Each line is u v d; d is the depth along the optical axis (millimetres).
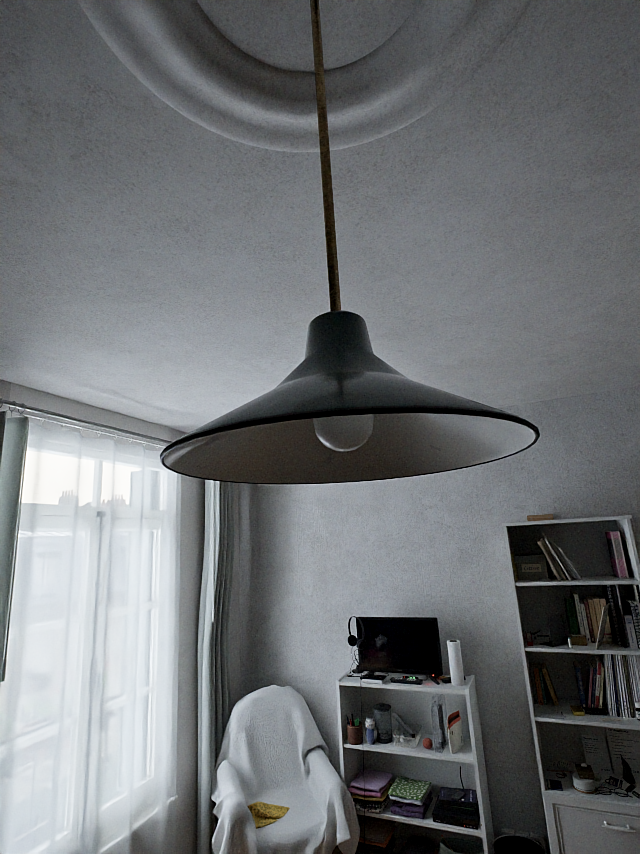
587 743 2435
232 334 1761
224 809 2335
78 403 2432
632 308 1727
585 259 1395
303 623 3241
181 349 1868
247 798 2665
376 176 1032
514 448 457
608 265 1434
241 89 796
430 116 892
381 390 326
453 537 2951
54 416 2154
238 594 3477
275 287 1455
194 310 1568
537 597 2674
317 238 1231
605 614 2317
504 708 2656
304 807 2575
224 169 990
